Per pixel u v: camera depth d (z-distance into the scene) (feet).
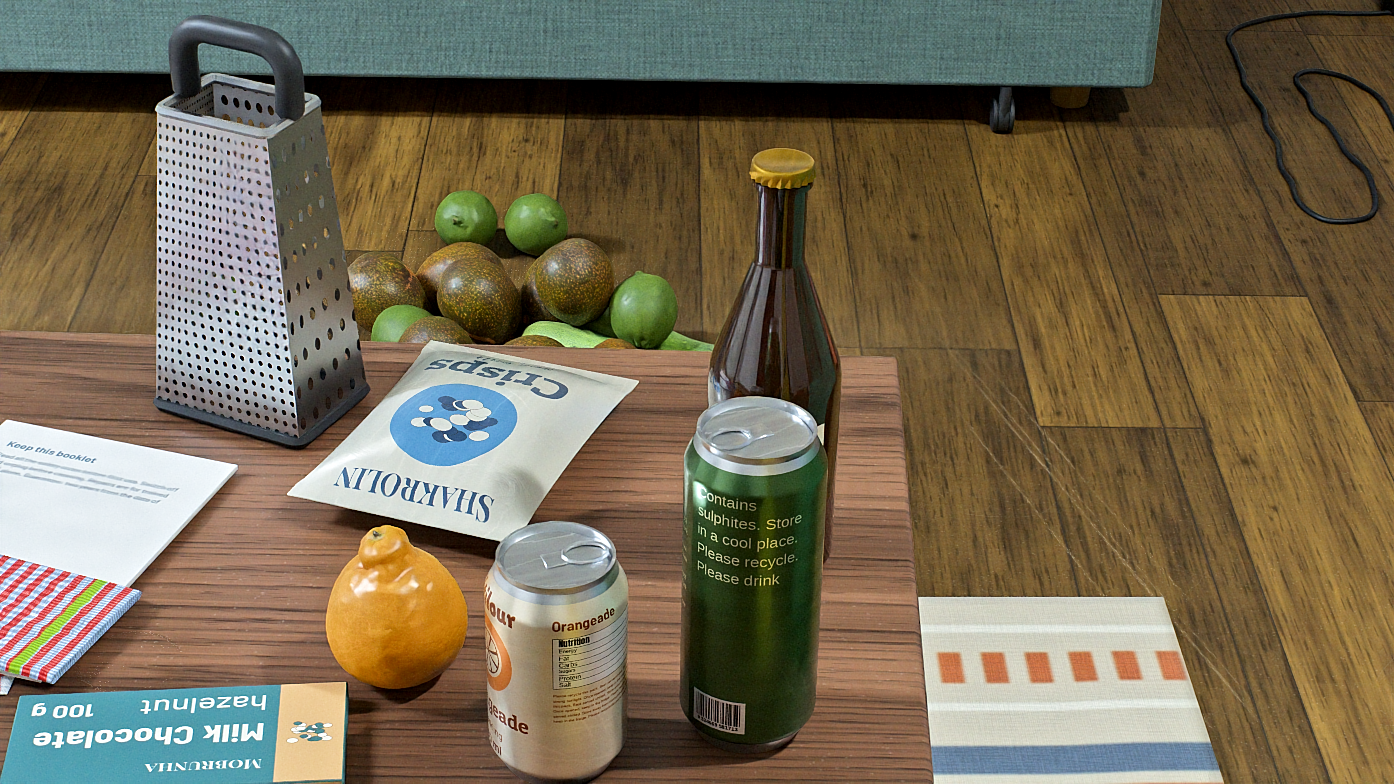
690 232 8.403
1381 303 8.056
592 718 3.718
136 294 7.938
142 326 7.755
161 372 4.704
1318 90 9.576
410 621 3.887
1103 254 8.322
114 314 7.819
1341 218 8.598
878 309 7.951
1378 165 8.986
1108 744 6.001
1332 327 7.907
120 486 4.476
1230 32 10.028
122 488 4.470
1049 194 8.719
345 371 4.727
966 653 6.313
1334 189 8.802
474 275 7.478
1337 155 9.055
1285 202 8.701
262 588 4.240
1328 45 9.979
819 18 8.875
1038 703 6.147
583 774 3.768
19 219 8.386
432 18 8.861
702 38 8.910
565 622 3.614
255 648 4.090
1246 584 6.640
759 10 8.858
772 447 3.643
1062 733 6.043
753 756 3.871
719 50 8.934
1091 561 6.721
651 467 4.604
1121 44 8.938
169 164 4.484
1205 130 9.226
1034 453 7.202
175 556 4.319
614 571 3.673
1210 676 6.279
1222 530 6.867
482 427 4.472
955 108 9.356
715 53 8.940
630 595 4.244
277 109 4.403
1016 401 7.460
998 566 6.691
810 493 3.645
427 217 8.462
